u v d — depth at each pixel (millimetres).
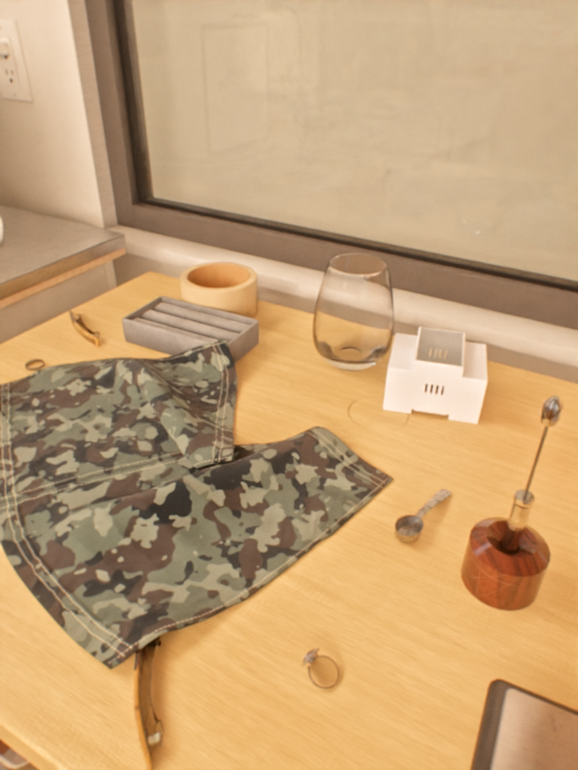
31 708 337
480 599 399
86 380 608
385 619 388
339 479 494
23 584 407
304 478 492
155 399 544
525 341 733
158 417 565
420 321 792
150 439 536
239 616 388
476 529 405
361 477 498
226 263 767
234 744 322
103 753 317
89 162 982
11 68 961
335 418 571
